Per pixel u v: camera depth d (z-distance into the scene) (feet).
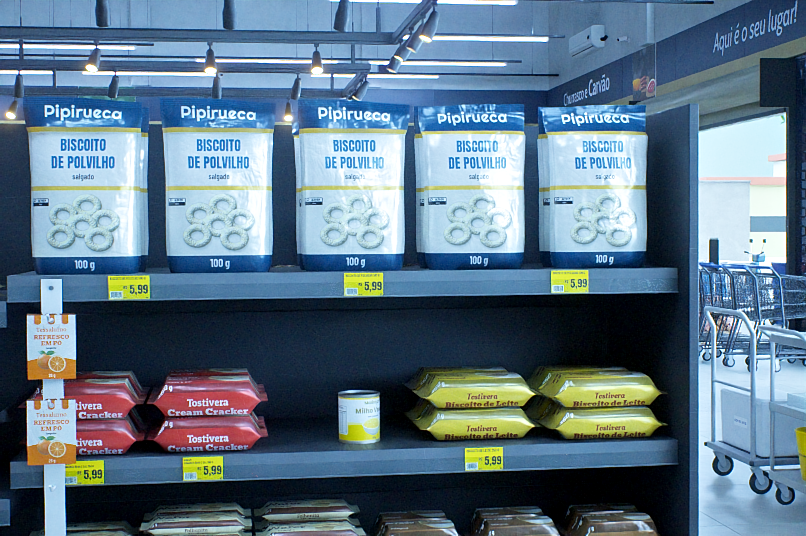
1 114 72.827
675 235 7.115
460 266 7.009
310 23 75.461
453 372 7.480
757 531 18.441
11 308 6.700
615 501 8.265
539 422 7.287
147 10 69.224
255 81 75.081
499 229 6.991
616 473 8.237
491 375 7.203
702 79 52.550
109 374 7.181
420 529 6.983
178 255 6.761
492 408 7.174
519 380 7.137
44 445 6.468
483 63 68.648
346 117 6.887
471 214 6.982
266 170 6.832
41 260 6.667
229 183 6.760
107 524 7.048
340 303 8.128
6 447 7.846
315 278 6.770
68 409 6.493
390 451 6.858
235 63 33.236
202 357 8.008
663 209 7.303
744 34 48.333
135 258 6.766
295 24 75.331
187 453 6.779
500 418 7.110
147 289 6.632
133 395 6.834
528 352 8.322
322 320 8.114
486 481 8.306
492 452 6.934
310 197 6.872
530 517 7.207
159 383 7.973
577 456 7.015
